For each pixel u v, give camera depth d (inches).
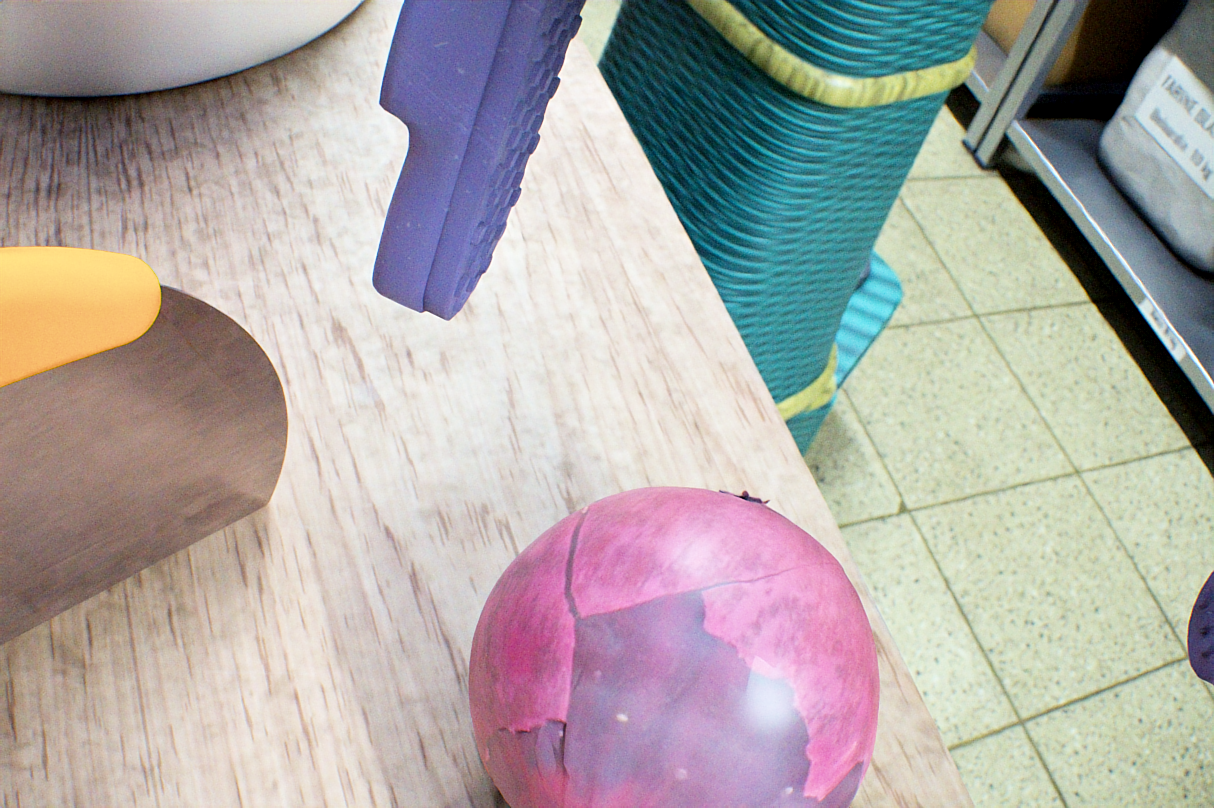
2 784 7.65
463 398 10.82
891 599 52.95
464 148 4.63
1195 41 62.67
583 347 11.54
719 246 37.05
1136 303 65.58
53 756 7.88
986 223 73.03
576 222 12.67
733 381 11.69
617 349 11.62
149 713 8.28
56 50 11.53
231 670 8.66
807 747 6.53
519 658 6.93
